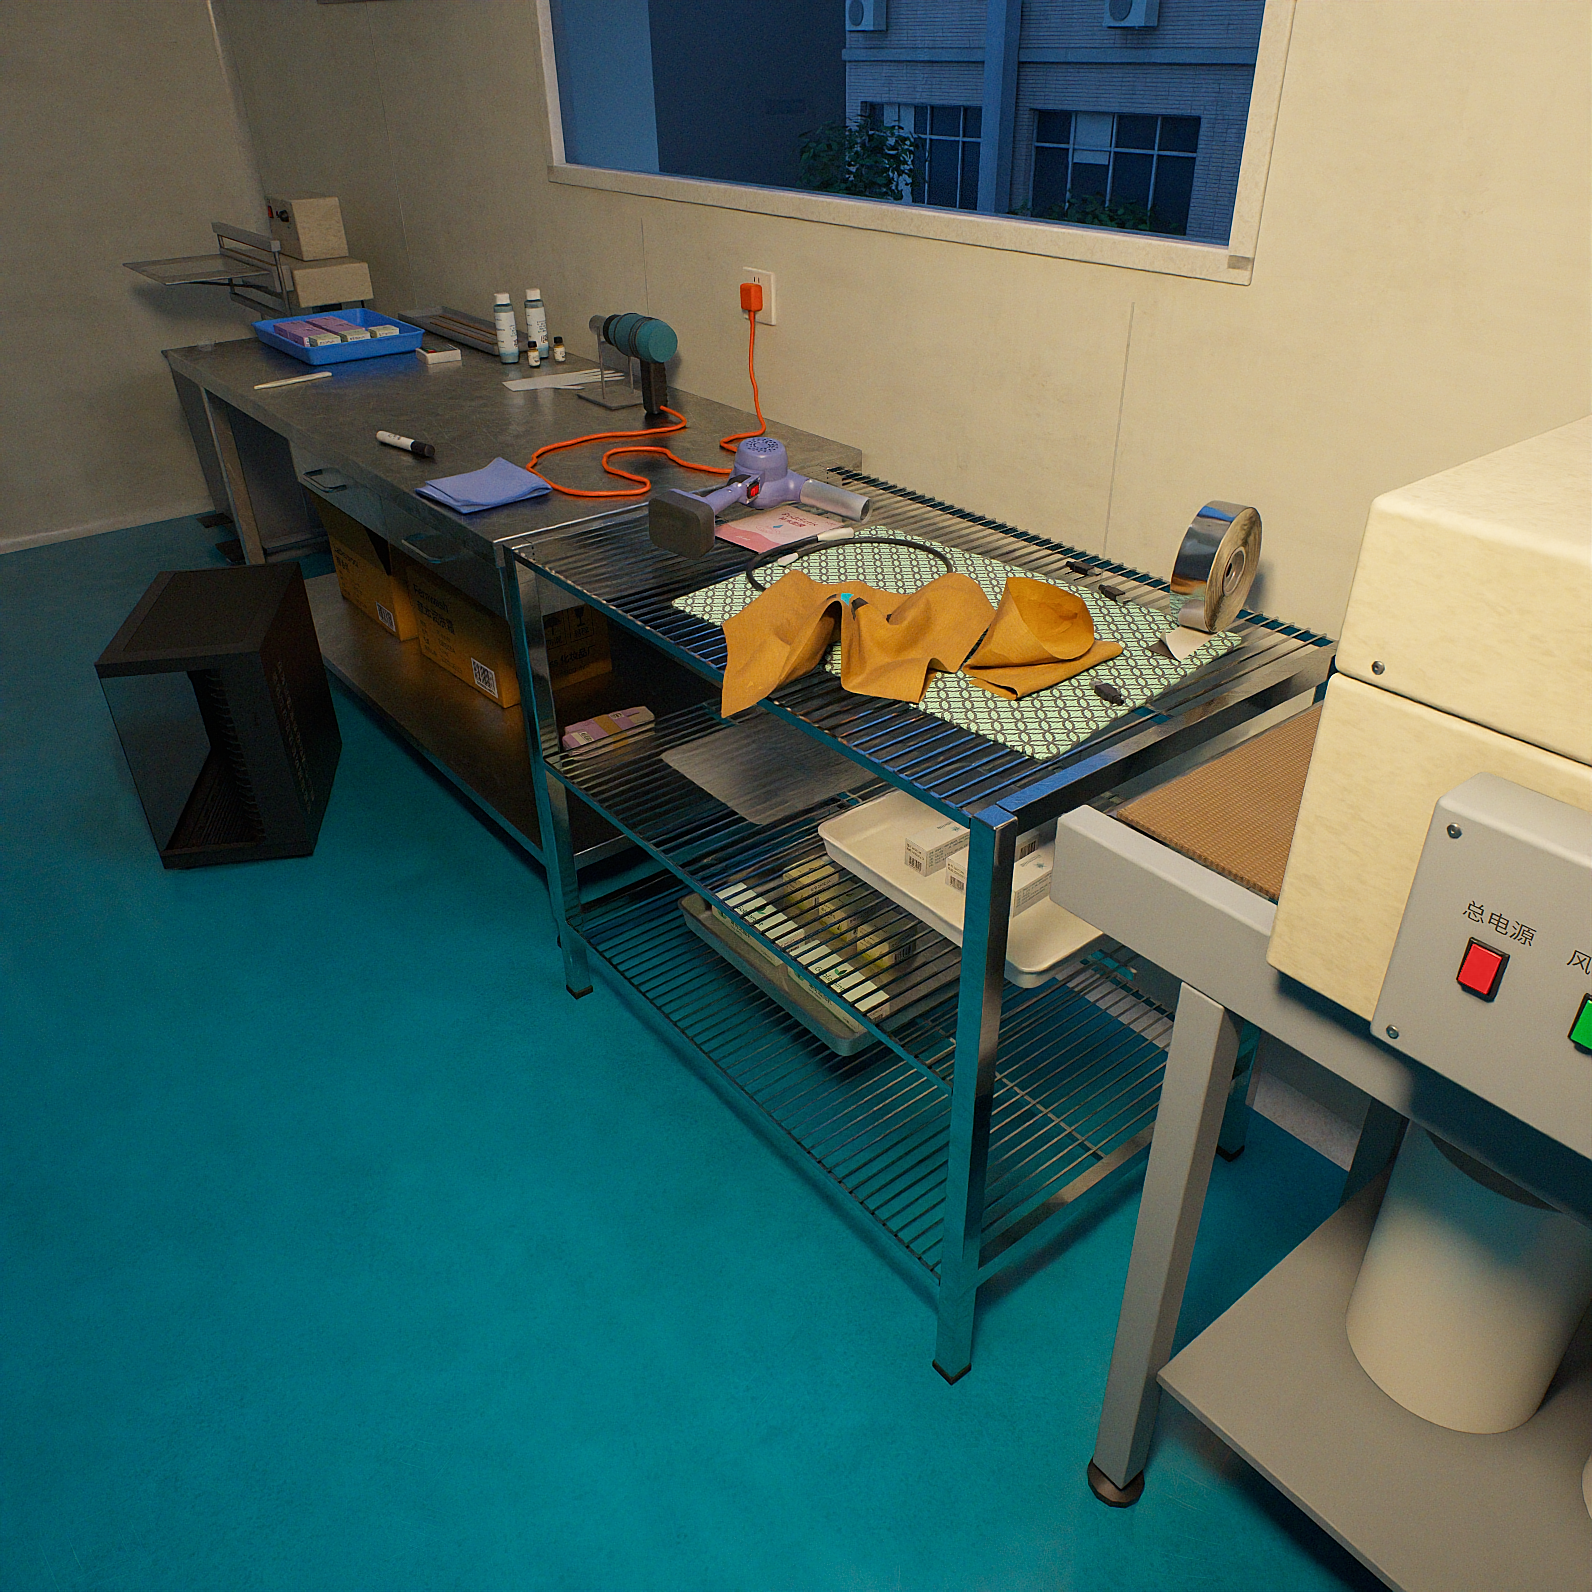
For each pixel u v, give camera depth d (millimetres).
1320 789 783
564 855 1889
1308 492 1455
